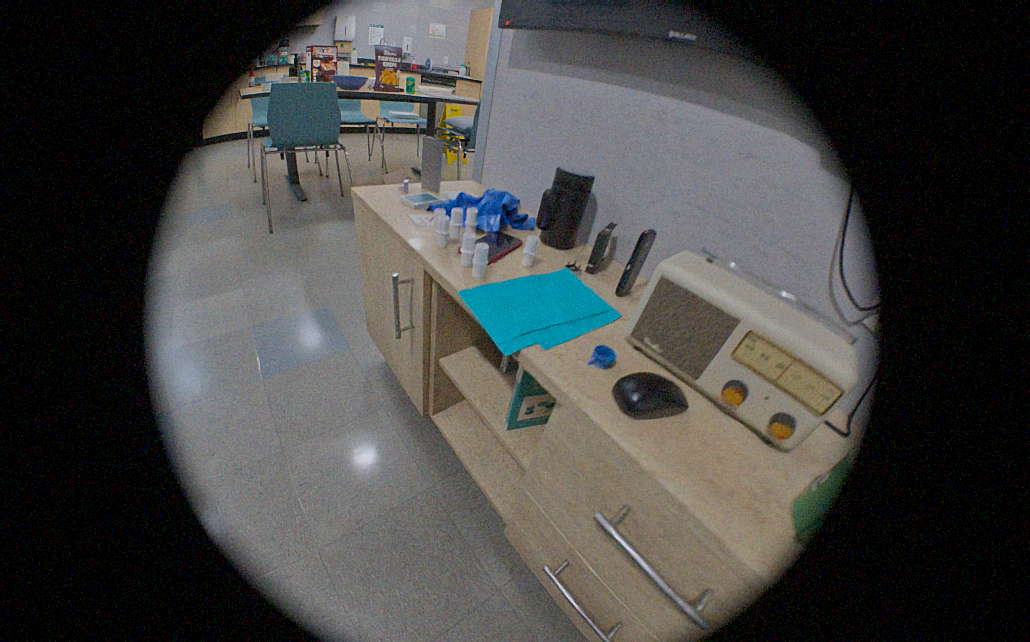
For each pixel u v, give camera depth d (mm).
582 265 682
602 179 698
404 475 851
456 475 879
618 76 593
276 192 2213
